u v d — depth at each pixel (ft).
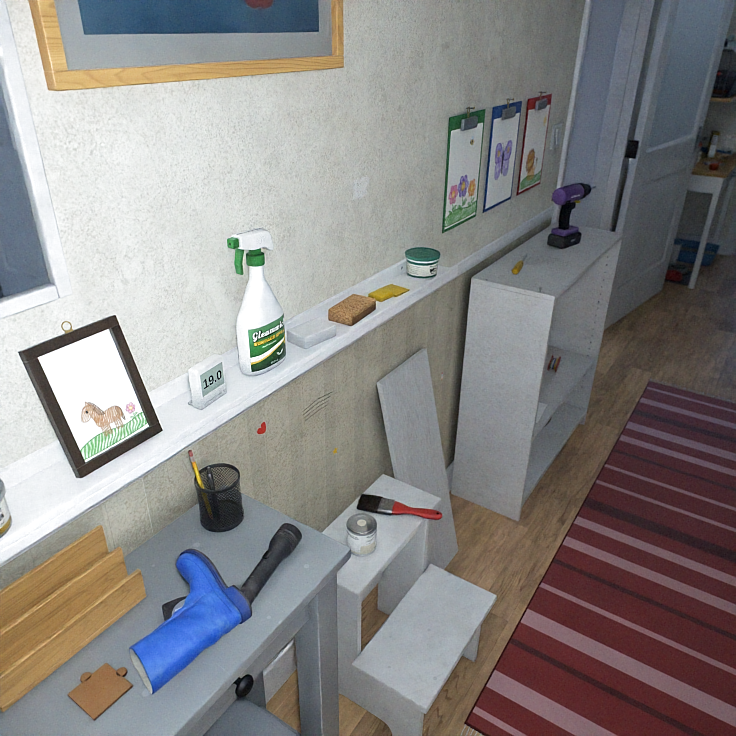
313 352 4.175
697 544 7.477
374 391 5.874
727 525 7.766
